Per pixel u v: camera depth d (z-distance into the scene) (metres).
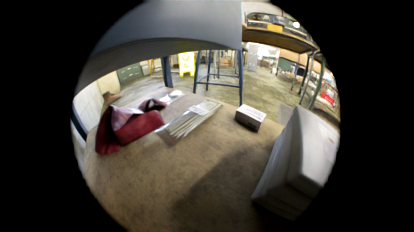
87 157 0.130
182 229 0.076
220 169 0.166
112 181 0.114
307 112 0.109
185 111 0.328
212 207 0.109
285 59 2.044
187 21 0.079
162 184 0.138
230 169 0.164
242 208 0.103
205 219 0.093
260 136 0.227
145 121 0.230
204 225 0.084
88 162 0.119
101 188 0.086
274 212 0.076
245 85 1.138
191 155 0.192
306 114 0.104
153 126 0.235
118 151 0.180
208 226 0.083
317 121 0.088
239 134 0.237
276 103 0.754
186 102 0.382
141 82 1.688
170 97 0.430
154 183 0.137
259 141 0.214
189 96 0.430
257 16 0.617
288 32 0.515
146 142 0.216
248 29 0.689
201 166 0.172
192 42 0.126
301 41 0.381
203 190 0.134
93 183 0.081
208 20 0.100
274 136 0.223
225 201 0.116
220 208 0.107
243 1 1.314
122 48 0.053
